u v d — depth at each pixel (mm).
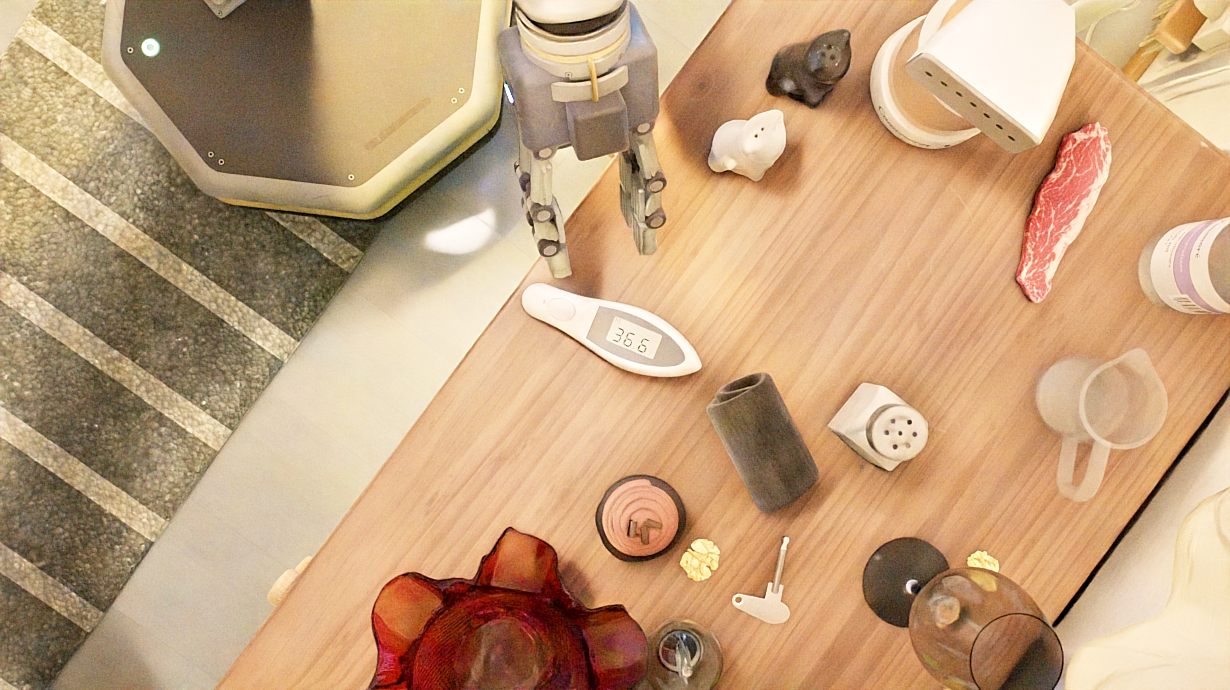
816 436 969
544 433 958
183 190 1813
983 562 971
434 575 957
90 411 1814
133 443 1818
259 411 1836
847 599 974
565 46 696
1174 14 1639
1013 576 980
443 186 1841
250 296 1822
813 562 972
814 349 967
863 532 973
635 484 924
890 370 971
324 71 1564
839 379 969
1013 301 975
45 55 1798
